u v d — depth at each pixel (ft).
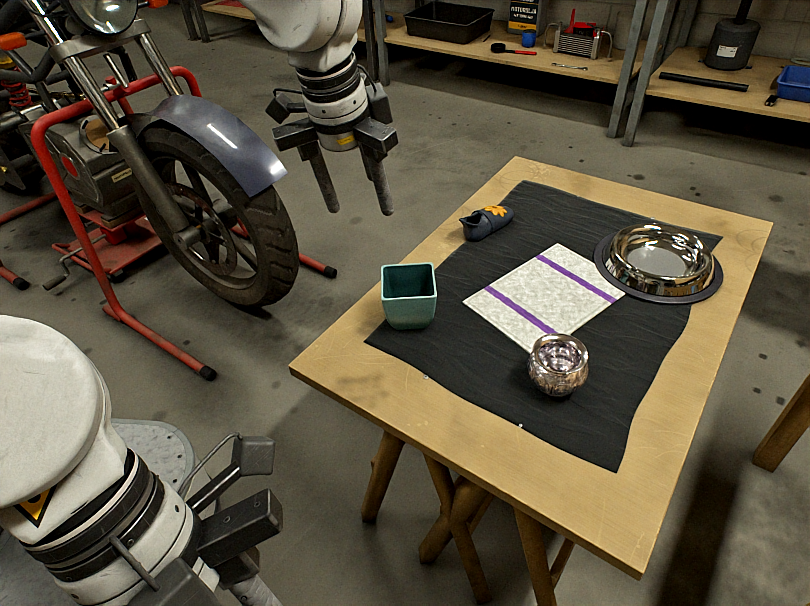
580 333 2.912
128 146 4.583
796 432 3.904
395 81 10.532
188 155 4.455
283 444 4.627
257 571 1.101
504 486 2.292
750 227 3.532
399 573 3.813
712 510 4.043
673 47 8.913
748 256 3.320
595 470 2.327
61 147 5.556
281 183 7.870
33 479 0.789
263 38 12.864
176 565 0.959
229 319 5.804
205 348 5.505
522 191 3.980
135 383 5.211
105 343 5.629
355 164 8.183
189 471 3.528
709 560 3.789
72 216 4.965
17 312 6.053
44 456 0.801
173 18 14.410
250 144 4.452
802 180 7.240
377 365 2.818
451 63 11.092
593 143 8.296
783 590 3.637
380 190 2.132
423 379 2.735
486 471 2.346
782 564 3.754
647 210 3.731
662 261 3.295
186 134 4.472
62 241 7.032
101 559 0.910
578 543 2.166
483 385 2.682
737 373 4.956
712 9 8.336
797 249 6.203
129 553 0.910
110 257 6.355
